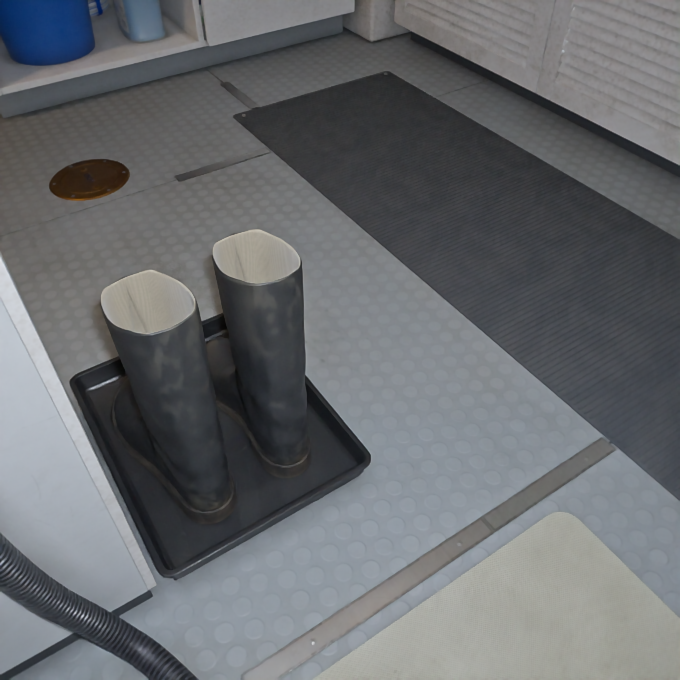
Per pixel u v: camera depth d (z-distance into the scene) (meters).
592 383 1.059
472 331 1.151
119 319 0.723
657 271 1.261
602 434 0.990
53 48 1.716
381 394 1.050
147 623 0.795
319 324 1.167
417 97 1.806
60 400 0.539
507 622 0.790
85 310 1.198
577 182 1.488
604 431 0.991
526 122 1.703
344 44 2.087
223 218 1.404
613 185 1.485
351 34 2.147
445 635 0.780
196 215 1.413
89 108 1.780
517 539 0.867
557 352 1.109
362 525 0.886
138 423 0.916
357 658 0.762
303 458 0.915
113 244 1.341
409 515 0.896
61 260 1.304
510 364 1.094
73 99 1.809
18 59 1.746
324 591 0.821
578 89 1.572
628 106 1.484
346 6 2.026
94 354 1.118
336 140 1.635
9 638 0.695
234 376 0.955
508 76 1.739
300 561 0.850
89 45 1.793
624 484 0.928
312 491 0.878
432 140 1.631
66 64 1.750
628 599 0.809
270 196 1.463
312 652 0.767
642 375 1.069
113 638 0.721
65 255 1.316
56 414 0.546
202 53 1.935
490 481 0.933
